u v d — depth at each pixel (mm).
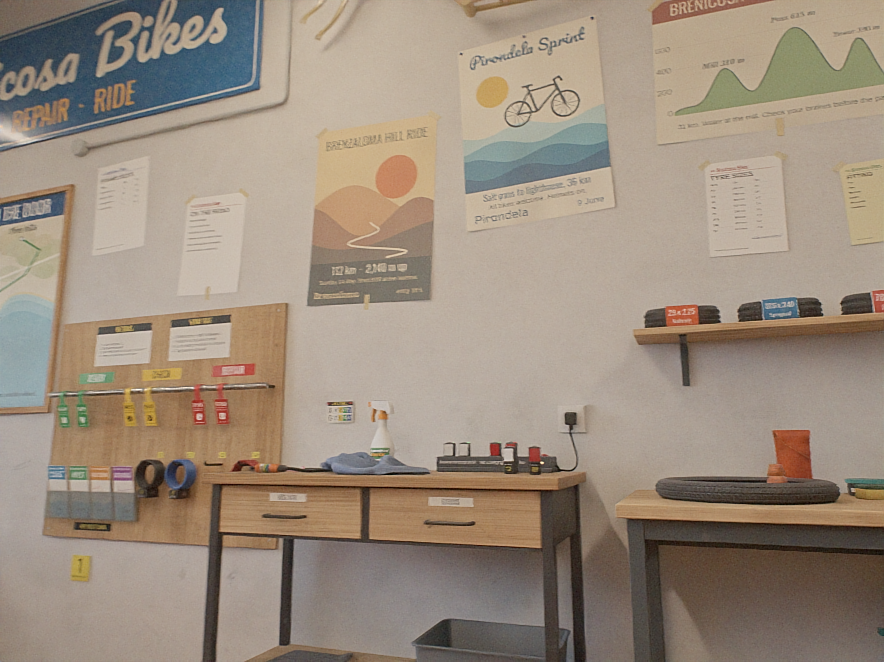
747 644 1745
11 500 2822
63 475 2661
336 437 2299
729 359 1879
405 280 2304
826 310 1811
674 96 2065
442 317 2229
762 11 2011
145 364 2656
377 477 1715
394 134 2424
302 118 2596
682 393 1910
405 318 2280
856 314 1631
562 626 1922
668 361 1939
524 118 2242
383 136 2440
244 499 1883
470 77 2347
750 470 1812
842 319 1639
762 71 1981
